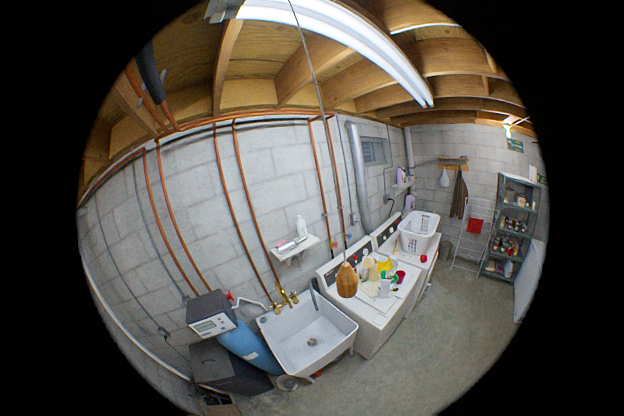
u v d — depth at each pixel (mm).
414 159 2102
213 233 743
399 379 559
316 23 123
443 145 1558
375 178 1604
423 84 405
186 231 638
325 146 1121
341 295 129
